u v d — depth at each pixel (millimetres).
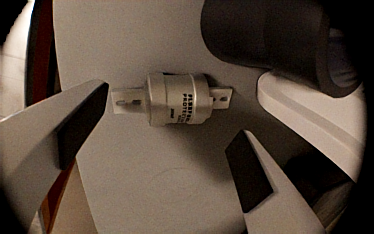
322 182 146
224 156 148
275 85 92
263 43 55
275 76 102
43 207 251
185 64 98
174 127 120
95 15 76
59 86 811
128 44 86
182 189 160
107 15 77
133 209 161
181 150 133
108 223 166
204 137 131
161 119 81
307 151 178
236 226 241
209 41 87
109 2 74
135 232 186
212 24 77
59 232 400
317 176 153
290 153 171
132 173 135
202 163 147
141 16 81
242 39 64
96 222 161
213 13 75
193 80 82
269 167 56
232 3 63
